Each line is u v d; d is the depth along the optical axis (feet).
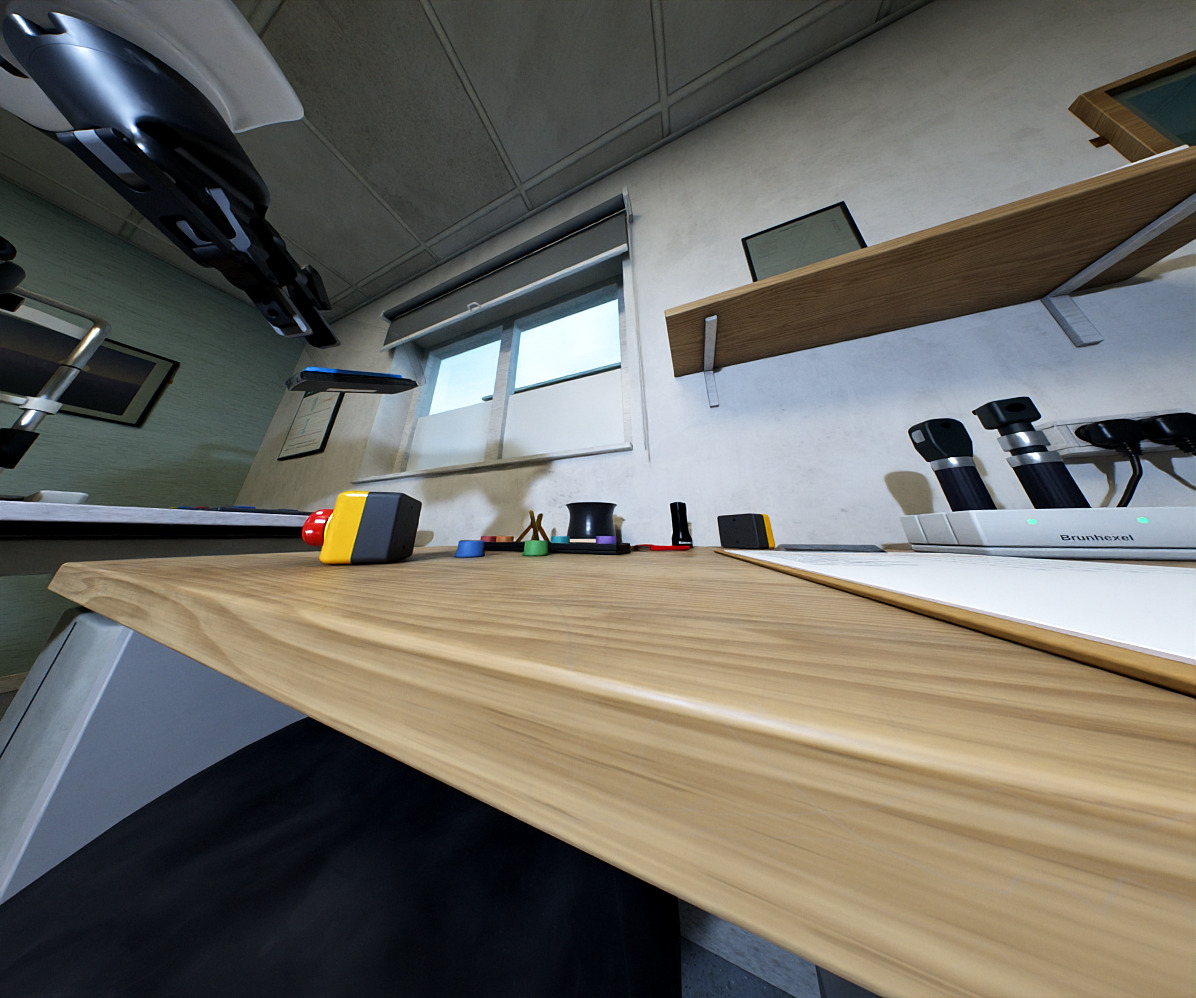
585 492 2.213
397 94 2.868
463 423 3.902
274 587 0.361
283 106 0.603
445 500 2.829
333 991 0.300
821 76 2.604
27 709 1.237
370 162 3.391
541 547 0.916
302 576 0.457
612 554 0.948
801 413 1.769
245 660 0.251
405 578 0.436
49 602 3.496
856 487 1.542
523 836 0.455
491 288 3.514
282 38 2.544
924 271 1.323
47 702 1.167
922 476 1.447
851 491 1.545
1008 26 2.030
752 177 2.552
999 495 1.318
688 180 2.886
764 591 0.336
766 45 2.587
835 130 2.349
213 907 0.368
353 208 3.869
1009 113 1.838
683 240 2.648
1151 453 1.182
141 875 0.403
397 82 2.792
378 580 0.417
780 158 2.491
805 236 2.137
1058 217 1.098
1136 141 1.484
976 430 1.421
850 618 0.227
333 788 0.541
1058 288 1.403
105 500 3.908
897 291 1.431
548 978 0.309
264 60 0.534
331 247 4.393
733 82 2.792
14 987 0.303
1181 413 1.058
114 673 0.690
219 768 0.588
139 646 0.725
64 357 3.762
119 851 0.433
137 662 0.719
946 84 2.080
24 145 3.243
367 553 0.636
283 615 0.251
